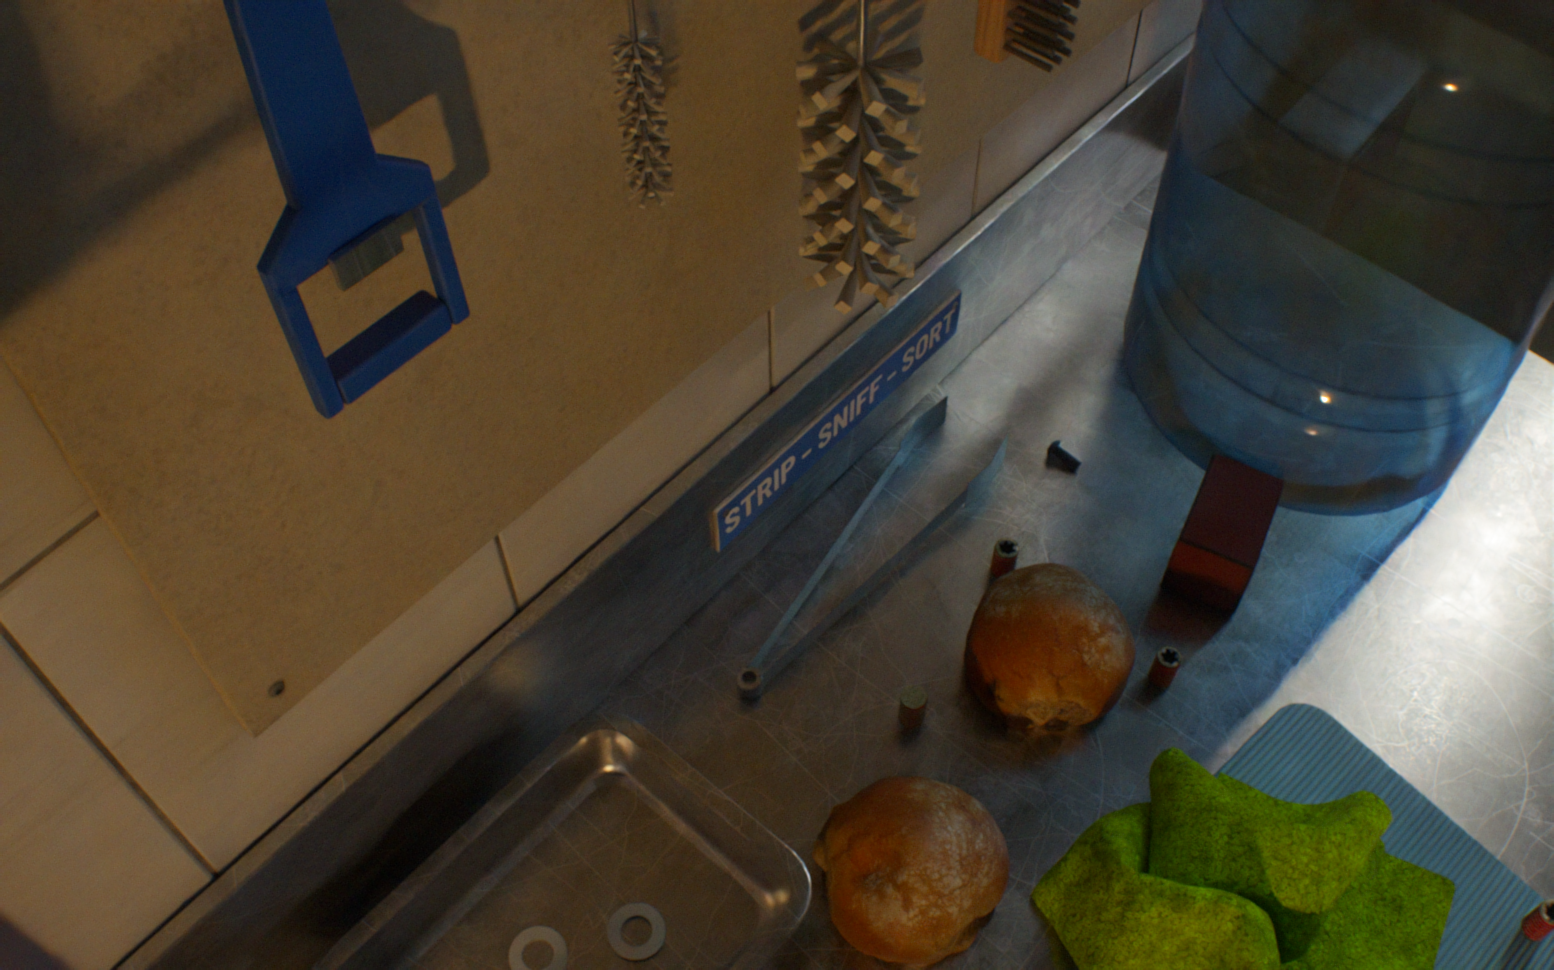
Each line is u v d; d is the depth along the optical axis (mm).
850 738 774
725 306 669
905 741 772
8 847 481
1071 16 635
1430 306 988
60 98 338
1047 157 909
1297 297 994
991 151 843
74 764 489
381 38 415
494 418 570
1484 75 1344
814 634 807
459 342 526
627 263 585
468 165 477
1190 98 1046
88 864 524
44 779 480
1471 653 799
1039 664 744
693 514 756
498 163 489
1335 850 659
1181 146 1137
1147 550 852
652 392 658
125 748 509
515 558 664
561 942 694
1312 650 804
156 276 395
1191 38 1000
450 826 725
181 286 405
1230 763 754
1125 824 703
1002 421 920
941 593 835
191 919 585
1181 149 1141
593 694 777
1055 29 646
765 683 795
